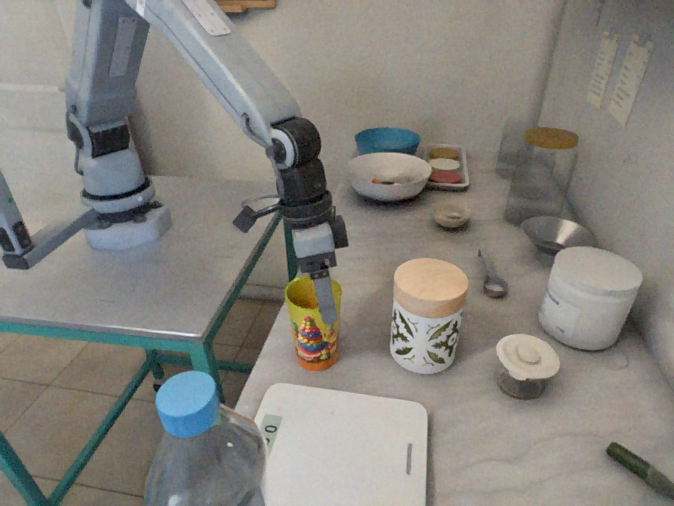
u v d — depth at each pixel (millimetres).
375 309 780
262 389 634
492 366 666
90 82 695
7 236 683
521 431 572
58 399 1682
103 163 833
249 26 1528
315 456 526
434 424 582
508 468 530
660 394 620
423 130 1607
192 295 759
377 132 1424
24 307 737
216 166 1842
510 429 575
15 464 1021
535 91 1471
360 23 1460
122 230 862
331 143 1697
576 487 510
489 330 732
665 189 691
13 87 1648
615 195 865
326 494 488
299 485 497
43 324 718
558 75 1319
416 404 588
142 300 749
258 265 2081
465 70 1476
